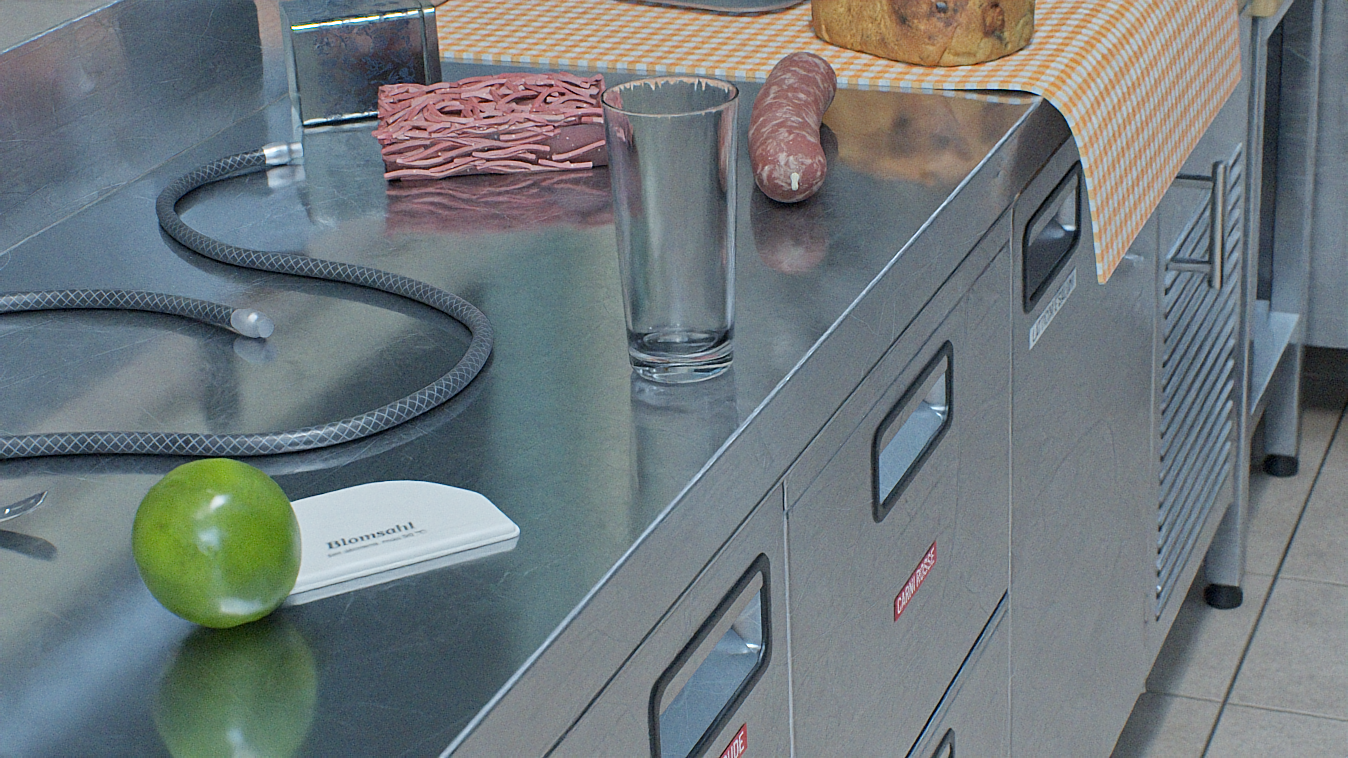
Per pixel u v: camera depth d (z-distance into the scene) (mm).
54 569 1212
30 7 1704
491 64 1979
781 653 1485
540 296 1515
